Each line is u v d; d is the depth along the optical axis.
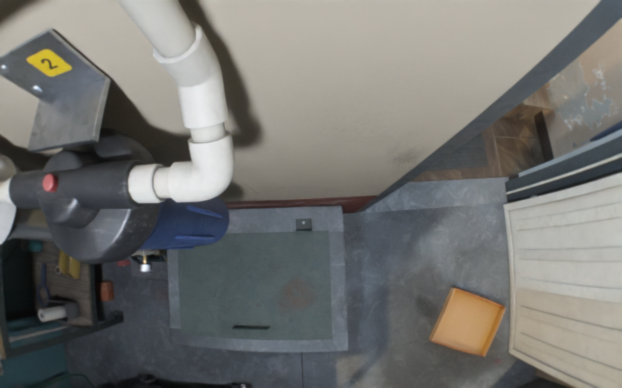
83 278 1.199
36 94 0.179
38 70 0.150
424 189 1.492
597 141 0.776
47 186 0.165
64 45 0.135
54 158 0.180
